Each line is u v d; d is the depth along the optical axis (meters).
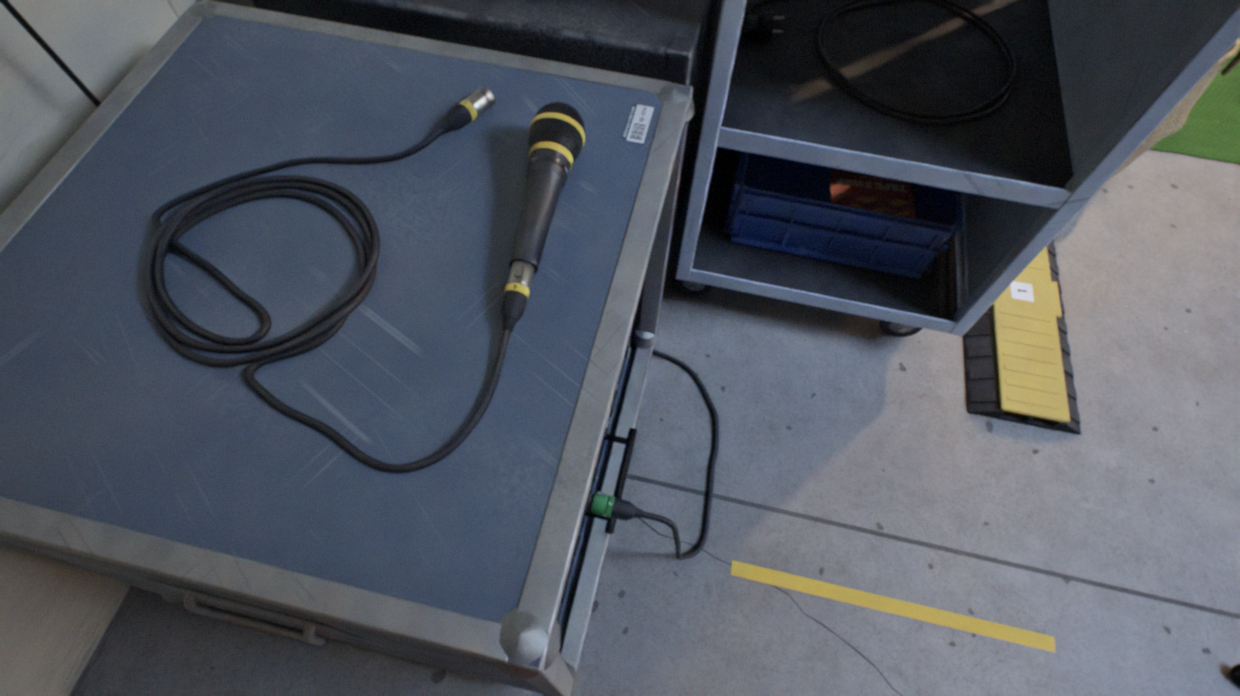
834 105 0.907
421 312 0.532
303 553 0.438
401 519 0.450
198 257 0.542
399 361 0.509
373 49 0.686
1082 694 0.951
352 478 0.463
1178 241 1.370
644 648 0.963
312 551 0.438
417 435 0.480
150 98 0.641
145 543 0.437
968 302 1.062
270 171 0.597
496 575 0.434
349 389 0.497
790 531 1.053
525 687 0.792
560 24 0.748
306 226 0.571
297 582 0.428
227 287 0.533
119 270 0.543
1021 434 1.147
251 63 0.670
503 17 0.753
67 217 0.568
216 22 0.700
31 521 0.442
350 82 0.661
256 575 0.429
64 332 0.513
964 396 1.180
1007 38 0.990
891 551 1.042
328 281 0.544
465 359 0.512
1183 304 1.292
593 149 0.625
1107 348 1.237
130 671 0.930
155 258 0.533
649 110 0.653
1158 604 1.014
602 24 0.750
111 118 0.625
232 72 0.663
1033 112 0.912
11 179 0.695
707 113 0.847
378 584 0.430
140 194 0.583
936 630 0.987
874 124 0.891
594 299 0.543
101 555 0.432
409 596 0.427
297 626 0.767
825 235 1.118
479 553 0.441
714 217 1.203
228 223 0.570
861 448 1.125
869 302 1.122
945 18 1.009
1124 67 0.803
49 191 0.580
